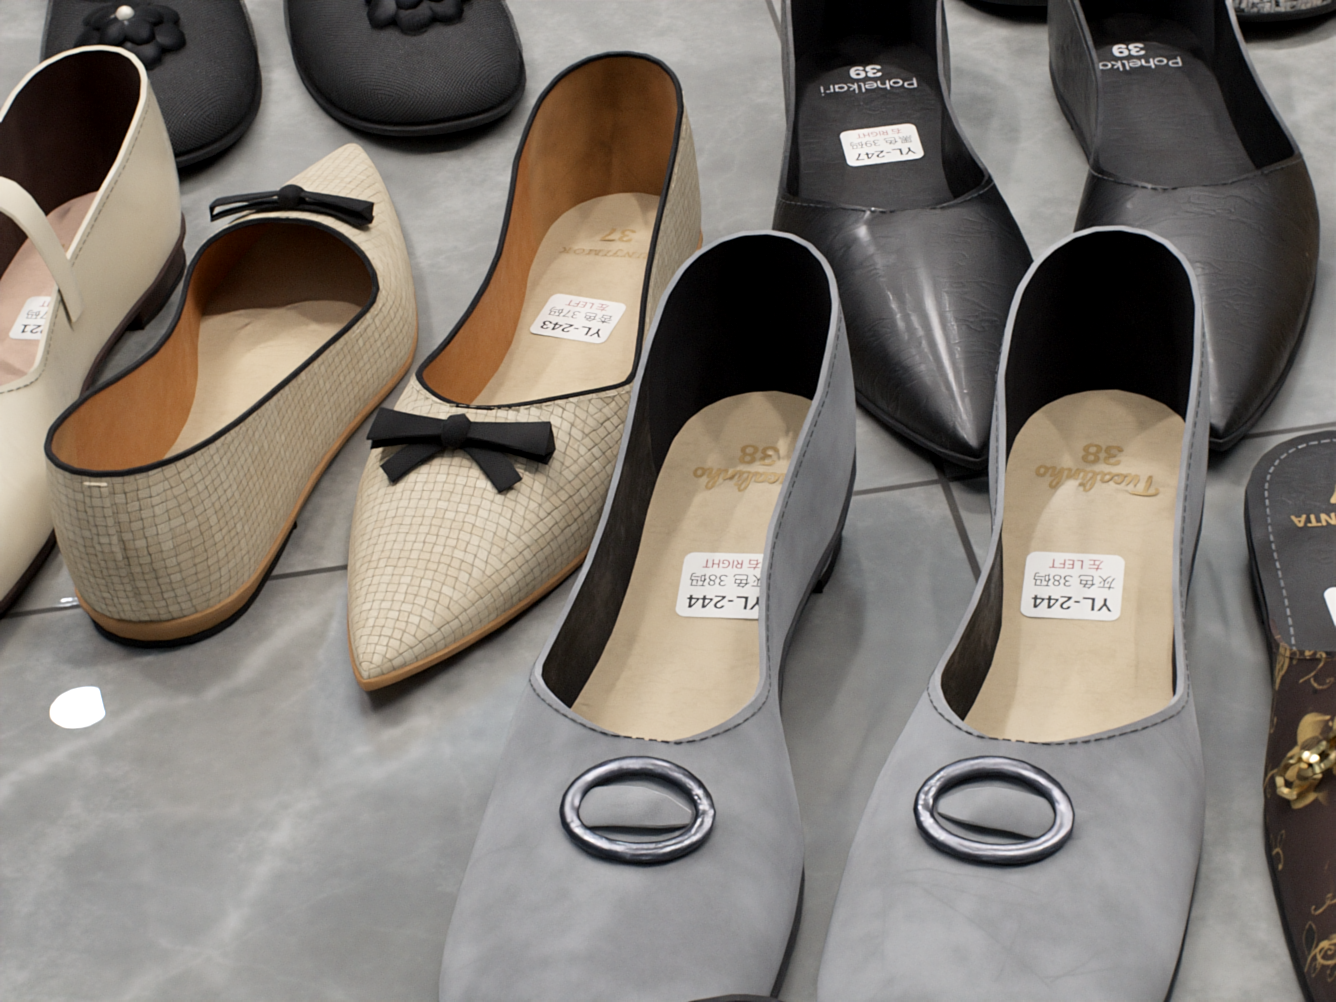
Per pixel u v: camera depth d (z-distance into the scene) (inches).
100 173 38.43
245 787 29.55
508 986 25.58
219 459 30.72
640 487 30.93
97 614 31.43
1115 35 40.26
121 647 31.62
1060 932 25.33
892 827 26.49
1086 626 29.42
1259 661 29.84
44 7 45.02
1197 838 26.86
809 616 31.07
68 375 34.75
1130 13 40.73
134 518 30.14
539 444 31.43
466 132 40.56
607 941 25.68
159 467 30.02
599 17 43.14
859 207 34.76
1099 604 29.58
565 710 27.44
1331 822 26.05
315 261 37.52
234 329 36.41
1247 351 32.92
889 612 31.01
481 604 30.76
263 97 41.94
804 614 31.10
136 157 36.14
